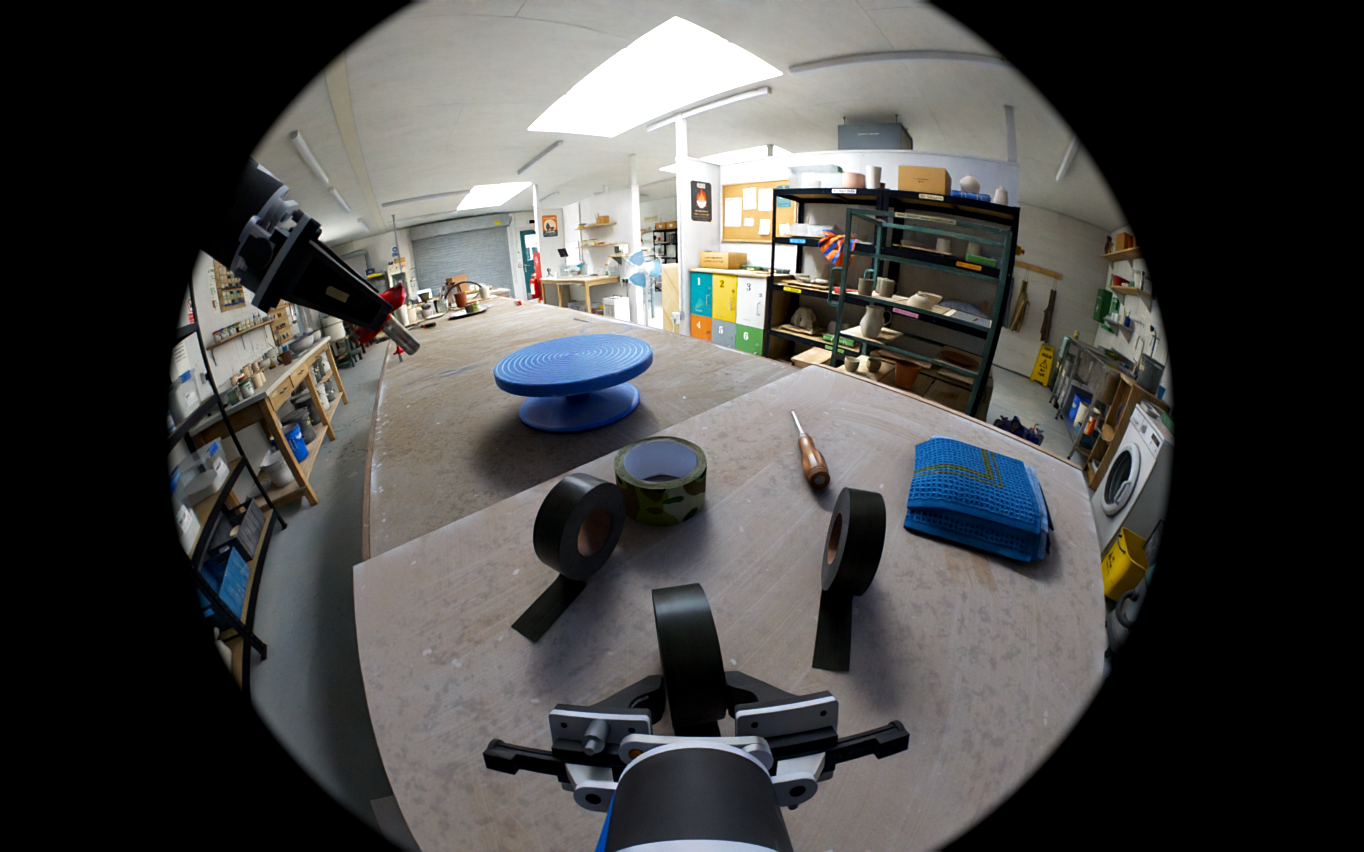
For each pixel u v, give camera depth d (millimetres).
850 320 2632
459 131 2083
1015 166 1139
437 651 218
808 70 1375
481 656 222
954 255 1776
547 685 208
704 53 1821
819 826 110
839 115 2090
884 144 1974
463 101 1571
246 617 658
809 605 266
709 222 3146
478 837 97
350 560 1268
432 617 246
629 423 598
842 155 2047
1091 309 2390
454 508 404
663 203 7991
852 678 201
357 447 2244
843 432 521
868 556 223
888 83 1335
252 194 61
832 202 2293
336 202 2607
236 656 478
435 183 3456
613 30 1091
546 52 1220
